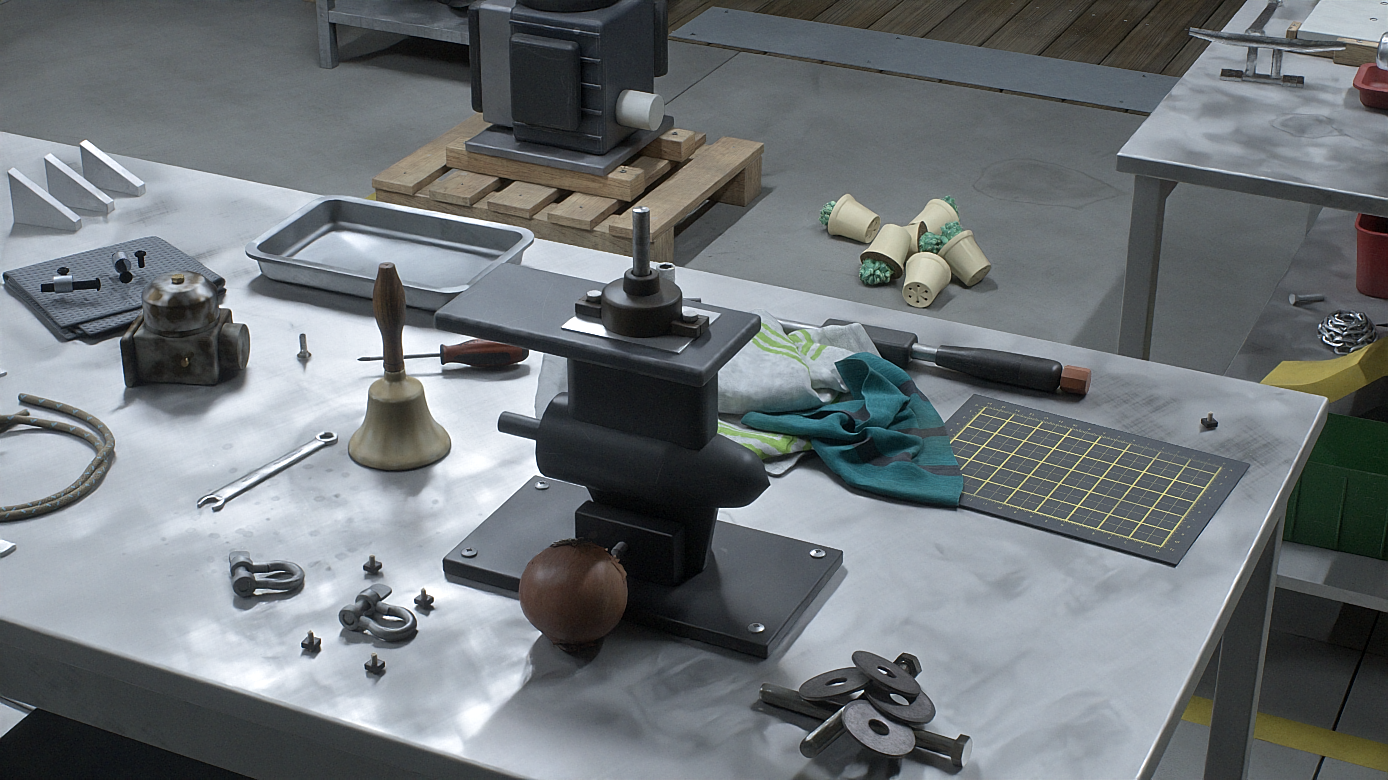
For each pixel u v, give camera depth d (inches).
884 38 213.40
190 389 75.90
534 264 85.00
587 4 165.43
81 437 72.77
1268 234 173.04
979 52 209.97
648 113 167.15
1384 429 118.98
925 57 208.64
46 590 64.78
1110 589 65.06
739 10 220.72
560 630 61.13
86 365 77.45
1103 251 170.04
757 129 192.36
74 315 79.83
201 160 185.75
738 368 74.01
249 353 77.42
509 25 168.16
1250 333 139.60
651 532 63.68
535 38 165.12
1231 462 71.51
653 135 173.33
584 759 57.83
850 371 74.85
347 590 64.87
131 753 80.54
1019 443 72.58
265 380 76.50
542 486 69.06
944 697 60.30
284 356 78.11
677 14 220.01
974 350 76.70
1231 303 162.01
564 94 165.50
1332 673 120.83
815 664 61.66
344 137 190.42
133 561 66.20
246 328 76.91
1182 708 60.76
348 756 61.01
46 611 63.81
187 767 79.84
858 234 170.25
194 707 62.93
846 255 169.18
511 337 62.05
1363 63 119.29
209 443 72.58
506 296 63.84
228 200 90.43
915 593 64.84
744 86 201.83
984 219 175.35
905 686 58.88
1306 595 127.69
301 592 64.76
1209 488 70.05
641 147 171.82
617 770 57.42
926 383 76.48
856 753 58.09
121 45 211.47
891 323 80.60
